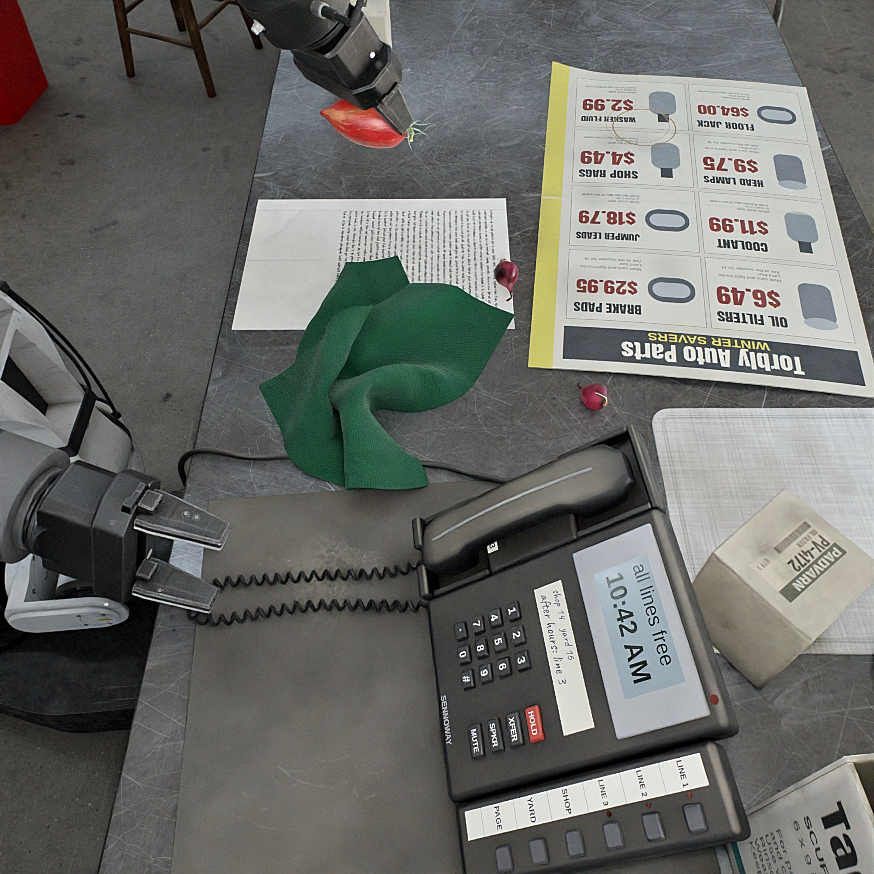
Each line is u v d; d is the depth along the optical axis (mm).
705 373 764
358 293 802
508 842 493
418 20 1168
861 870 369
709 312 811
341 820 545
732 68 1083
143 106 2784
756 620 544
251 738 577
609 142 982
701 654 468
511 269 826
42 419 990
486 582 583
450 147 990
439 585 625
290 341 805
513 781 507
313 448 713
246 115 2748
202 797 554
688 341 788
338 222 909
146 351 2123
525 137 1000
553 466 562
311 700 592
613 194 924
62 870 1415
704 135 985
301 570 644
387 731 578
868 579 531
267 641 619
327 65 680
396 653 612
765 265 851
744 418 738
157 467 1907
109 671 1449
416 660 608
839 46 2949
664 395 759
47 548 557
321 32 644
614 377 772
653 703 470
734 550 544
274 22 631
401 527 676
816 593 525
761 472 704
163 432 1967
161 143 2659
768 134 988
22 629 1398
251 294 843
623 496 540
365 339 777
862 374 767
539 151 983
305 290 846
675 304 818
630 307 818
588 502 540
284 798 553
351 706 589
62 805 1476
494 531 569
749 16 1160
